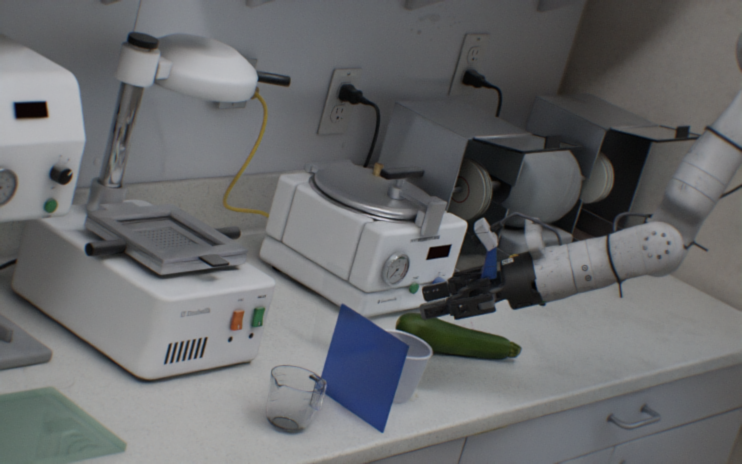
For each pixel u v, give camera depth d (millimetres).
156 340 2355
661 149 3421
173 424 2298
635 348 2991
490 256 2554
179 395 2379
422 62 3183
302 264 2827
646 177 3447
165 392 2376
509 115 3448
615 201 3441
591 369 2852
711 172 2512
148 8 2652
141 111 2728
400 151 3031
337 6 2957
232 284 2438
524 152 2881
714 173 2512
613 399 2916
